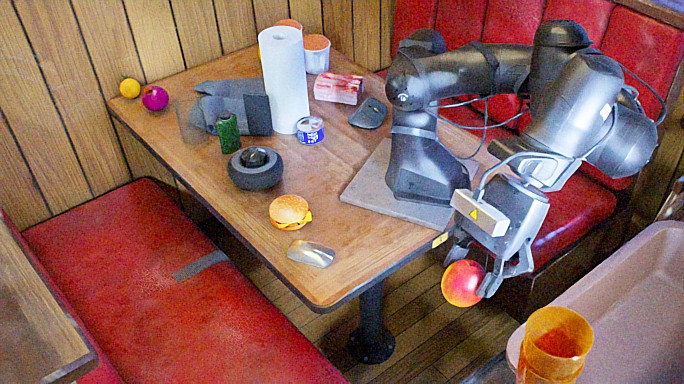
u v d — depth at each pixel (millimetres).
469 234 963
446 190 1657
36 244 2016
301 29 2174
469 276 958
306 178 1776
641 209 2545
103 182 2204
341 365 2240
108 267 1948
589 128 877
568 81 871
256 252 1591
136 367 1697
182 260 1967
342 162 1826
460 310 2410
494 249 930
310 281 1517
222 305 1842
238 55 2232
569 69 877
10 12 1733
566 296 1219
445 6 2396
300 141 1881
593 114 869
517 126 2377
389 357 2261
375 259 1566
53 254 1983
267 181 1695
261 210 1686
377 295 2062
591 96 860
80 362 986
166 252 1991
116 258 1974
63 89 1940
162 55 2090
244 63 2195
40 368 972
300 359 1721
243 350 1736
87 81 1974
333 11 2450
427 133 1577
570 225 2092
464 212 915
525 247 922
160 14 2009
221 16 2152
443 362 2249
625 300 1370
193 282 1904
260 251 1584
